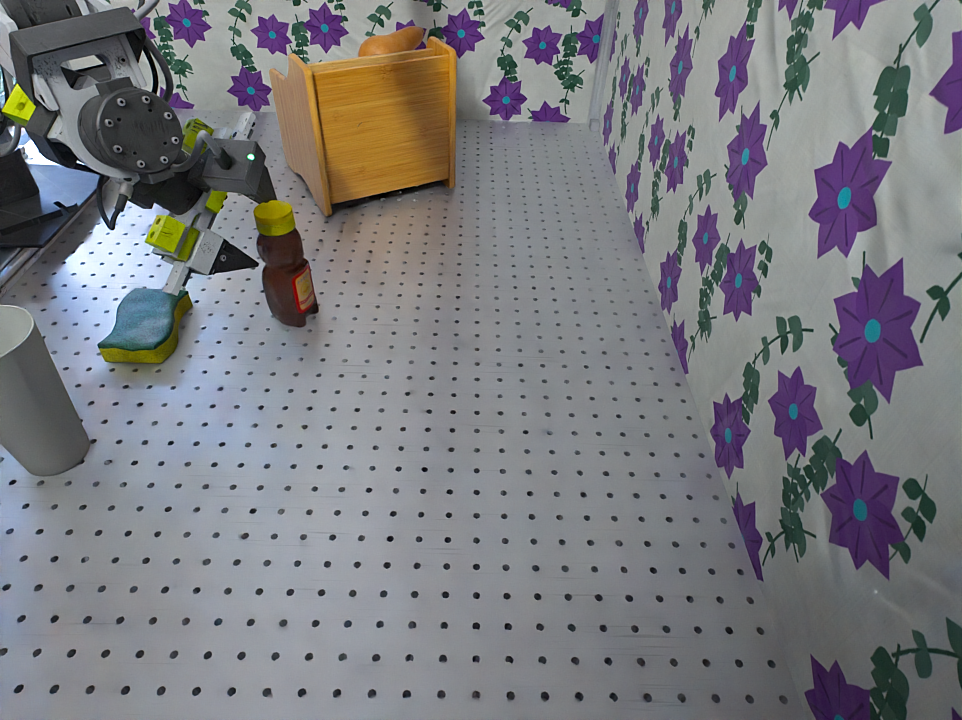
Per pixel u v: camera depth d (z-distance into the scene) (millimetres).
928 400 334
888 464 364
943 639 319
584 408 657
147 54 505
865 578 381
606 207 981
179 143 487
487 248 880
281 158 1067
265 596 493
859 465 390
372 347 716
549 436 627
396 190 997
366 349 713
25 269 797
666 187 785
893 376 361
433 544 532
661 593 507
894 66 368
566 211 967
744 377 553
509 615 489
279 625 476
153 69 519
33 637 463
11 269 772
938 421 326
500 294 801
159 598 489
